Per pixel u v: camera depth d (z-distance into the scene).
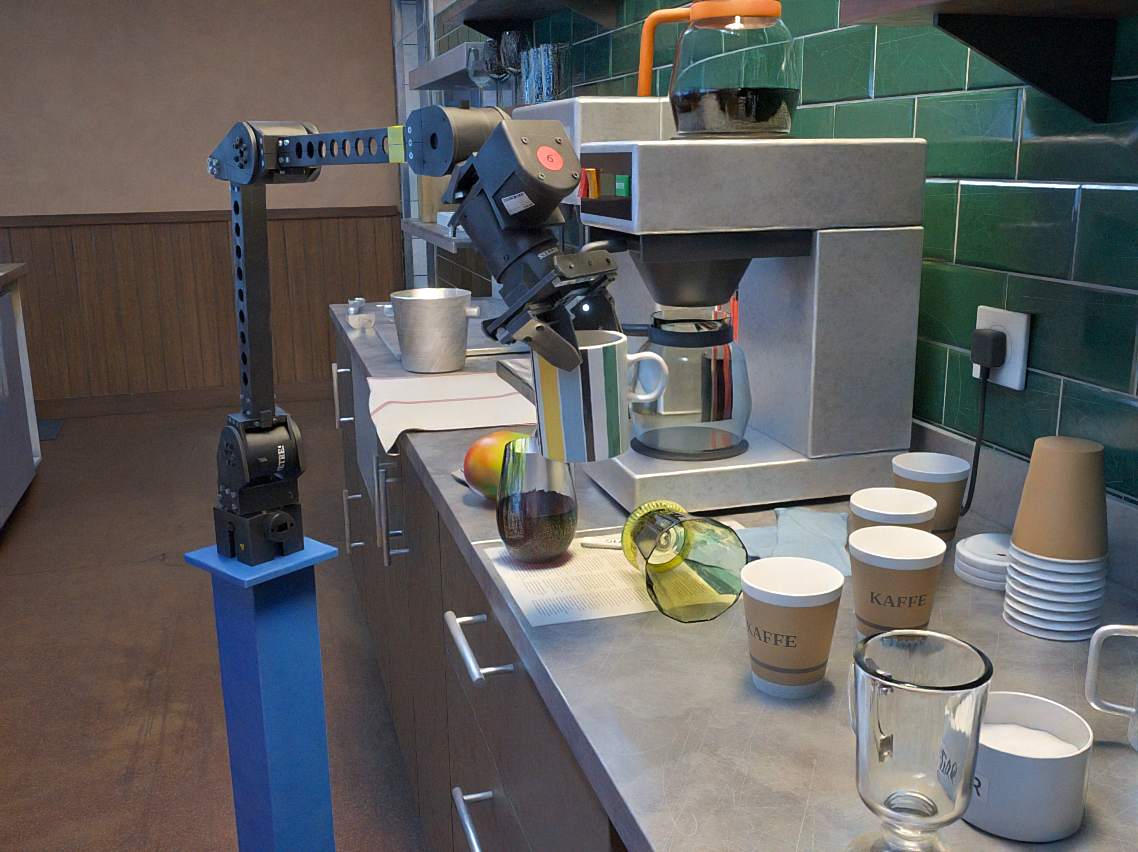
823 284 1.245
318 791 1.555
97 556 3.706
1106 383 1.081
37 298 5.537
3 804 2.278
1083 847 0.663
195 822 2.211
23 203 5.422
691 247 1.195
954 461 1.176
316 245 5.871
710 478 1.261
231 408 5.879
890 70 1.395
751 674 0.890
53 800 2.291
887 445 1.320
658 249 1.185
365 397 2.412
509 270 0.896
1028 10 0.956
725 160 1.177
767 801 0.715
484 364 2.222
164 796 2.303
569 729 0.844
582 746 0.811
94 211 5.523
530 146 0.851
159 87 5.479
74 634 3.097
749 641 0.862
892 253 1.262
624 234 1.355
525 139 0.850
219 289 5.780
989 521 1.248
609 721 0.819
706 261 1.233
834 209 1.228
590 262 0.891
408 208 5.825
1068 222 1.114
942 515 1.136
